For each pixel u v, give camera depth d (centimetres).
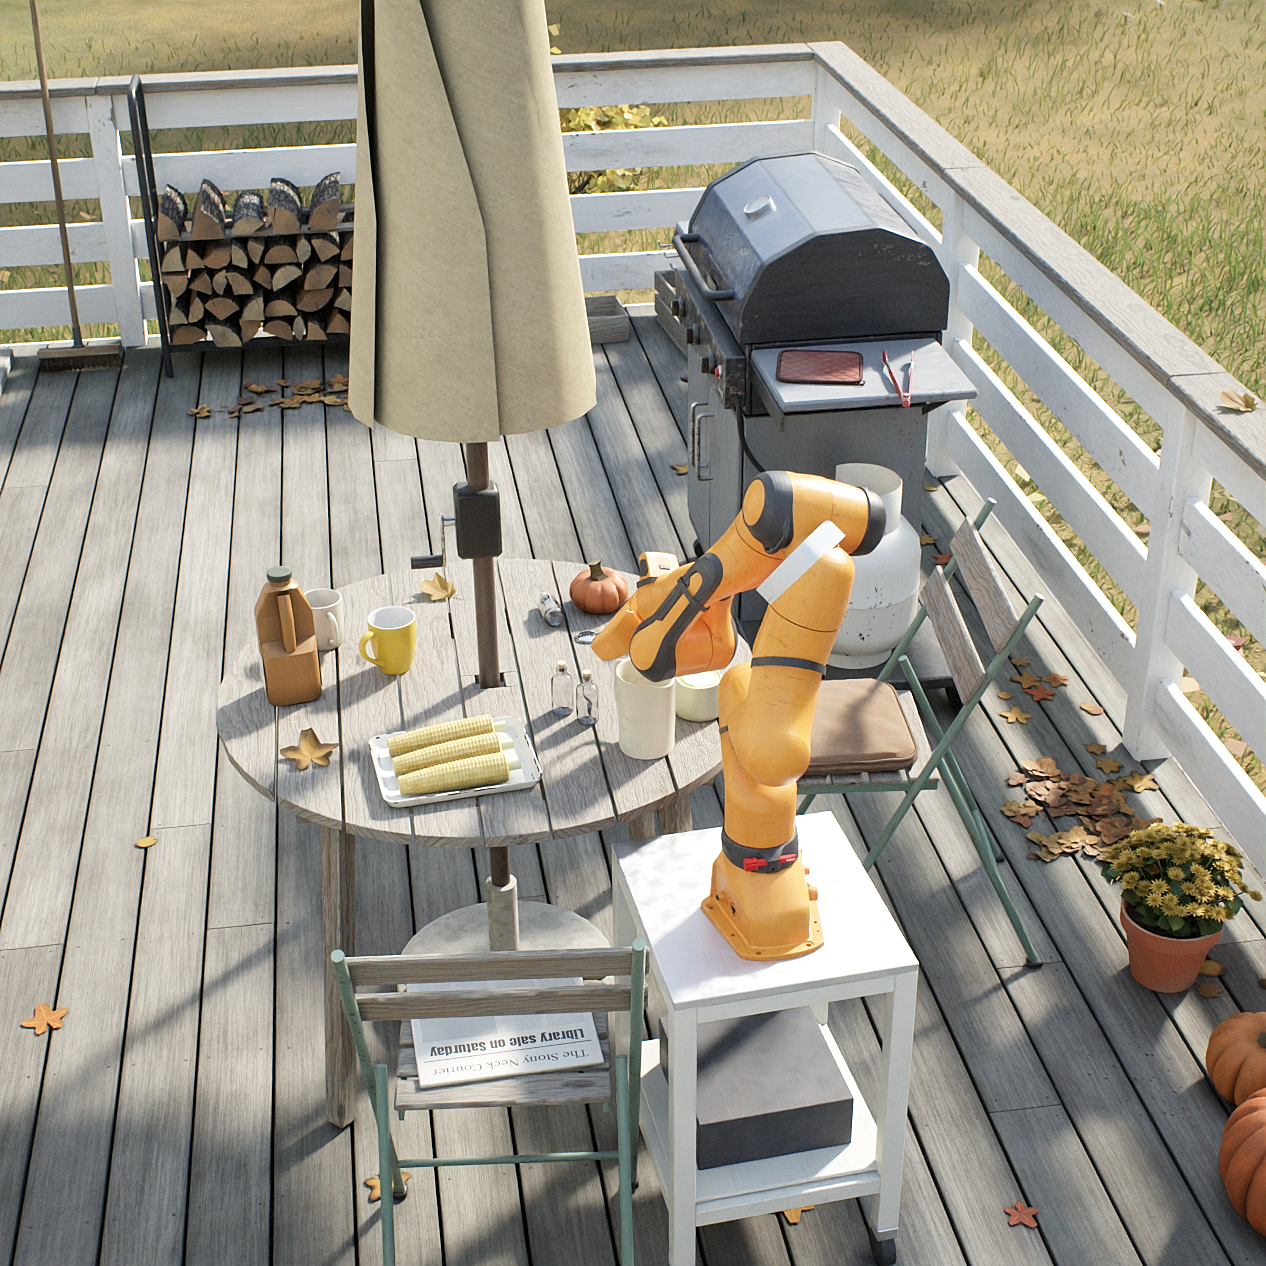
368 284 303.7
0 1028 379.7
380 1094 290.7
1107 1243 326.9
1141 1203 334.7
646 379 677.8
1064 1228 330.0
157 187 691.0
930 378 435.1
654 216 723.3
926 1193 337.5
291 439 635.7
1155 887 367.5
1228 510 696.3
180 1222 334.2
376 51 290.2
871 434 469.5
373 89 300.7
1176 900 365.6
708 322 474.8
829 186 474.4
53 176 670.8
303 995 387.2
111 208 689.3
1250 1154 321.4
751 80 703.6
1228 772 413.9
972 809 415.8
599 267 729.8
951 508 581.6
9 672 503.2
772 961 292.3
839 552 275.9
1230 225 994.0
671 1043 290.0
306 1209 336.5
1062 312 488.2
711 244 485.0
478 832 310.9
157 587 544.2
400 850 430.4
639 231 993.3
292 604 341.0
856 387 431.0
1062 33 1362.4
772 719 278.9
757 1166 313.7
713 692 337.0
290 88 681.0
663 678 306.3
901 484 451.6
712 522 508.7
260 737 337.3
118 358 692.2
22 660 508.7
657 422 643.7
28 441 637.5
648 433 635.6
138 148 645.5
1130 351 433.4
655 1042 340.4
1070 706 480.1
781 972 290.0
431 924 397.5
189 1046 374.1
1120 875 377.2
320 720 342.0
